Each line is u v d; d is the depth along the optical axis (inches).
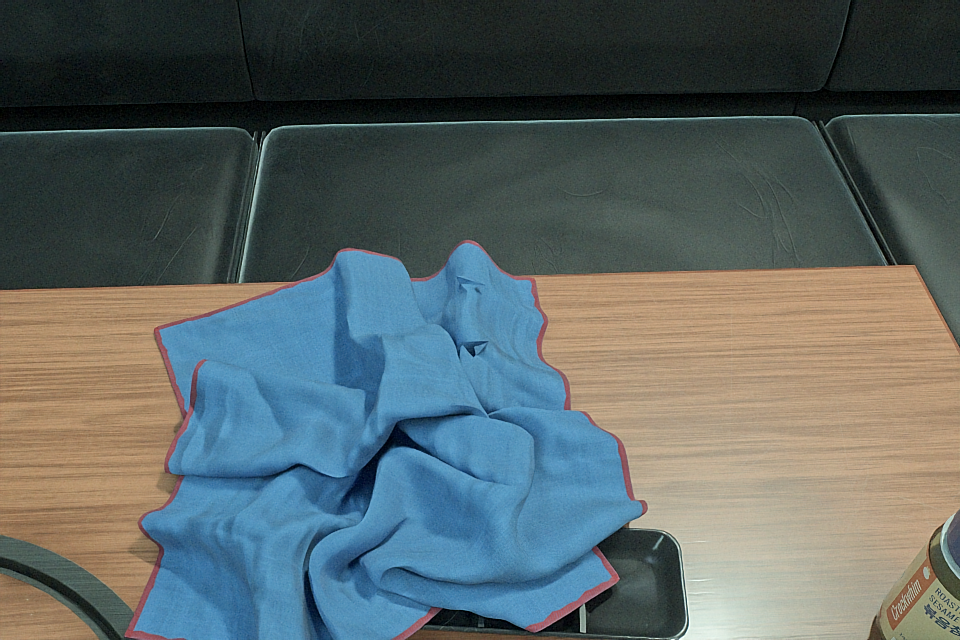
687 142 52.25
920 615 19.32
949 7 50.54
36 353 26.70
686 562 22.48
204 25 48.87
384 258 29.05
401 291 27.92
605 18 50.05
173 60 49.97
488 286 26.65
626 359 26.90
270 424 23.59
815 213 48.20
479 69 51.58
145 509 23.25
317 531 21.15
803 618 21.53
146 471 24.02
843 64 52.62
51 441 24.61
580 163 50.66
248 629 20.78
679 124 53.63
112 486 23.69
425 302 28.13
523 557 20.26
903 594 19.88
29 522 22.93
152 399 25.63
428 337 24.33
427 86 52.23
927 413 25.71
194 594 21.62
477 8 49.28
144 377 26.16
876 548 22.81
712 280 29.20
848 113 59.21
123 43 49.20
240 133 52.72
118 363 26.50
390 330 26.28
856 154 52.27
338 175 49.75
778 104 58.41
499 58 51.16
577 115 58.22
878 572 22.36
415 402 21.85
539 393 24.97
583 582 21.16
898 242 47.44
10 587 21.77
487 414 24.38
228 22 48.88
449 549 21.01
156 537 22.05
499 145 51.79
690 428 25.24
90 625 21.17
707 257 45.48
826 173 50.73
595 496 23.04
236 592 21.22
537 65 51.66
